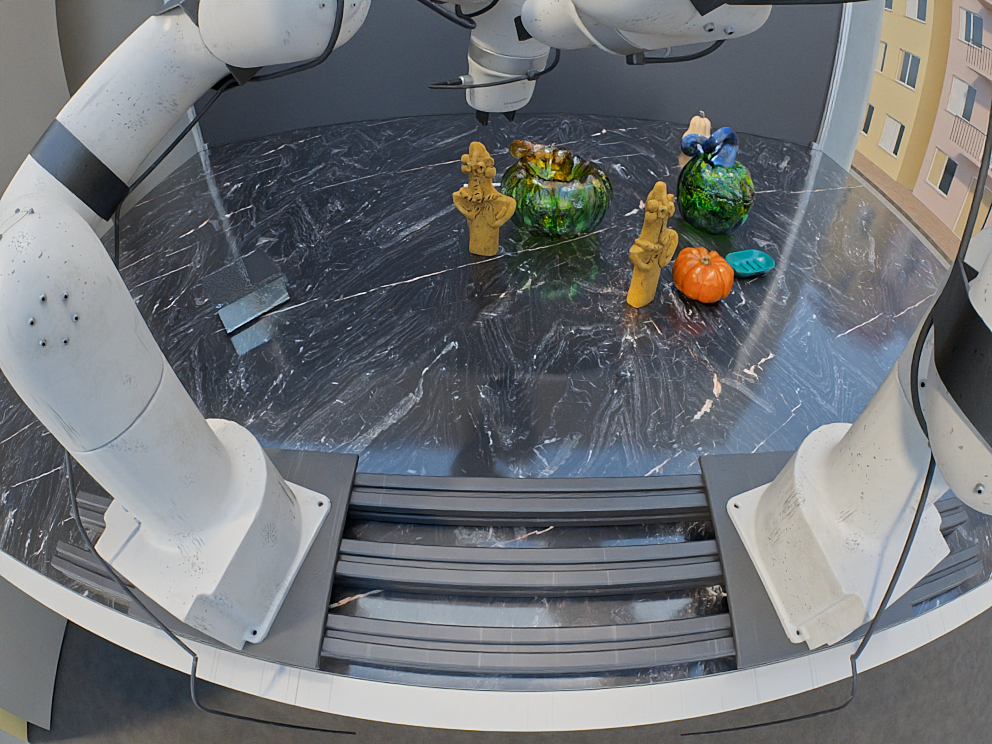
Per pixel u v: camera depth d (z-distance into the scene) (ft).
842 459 0.786
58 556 0.948
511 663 0.881
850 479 0.747
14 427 1.403
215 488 0.806
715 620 0.915
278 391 1.560
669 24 0.568
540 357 1.651
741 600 0.923
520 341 1.708
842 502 0.770
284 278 2.043
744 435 1.393
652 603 1.050
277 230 2.382
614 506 1.143
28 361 0.407
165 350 1.730
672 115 3.641
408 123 3.613
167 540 0.767
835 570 0.716
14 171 2.401
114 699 2.595
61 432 0.507
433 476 1.216
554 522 1.191
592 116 3.687
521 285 1.941
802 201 2.661
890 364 1.595
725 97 3.444
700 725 2.790
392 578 1.021
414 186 2.661
